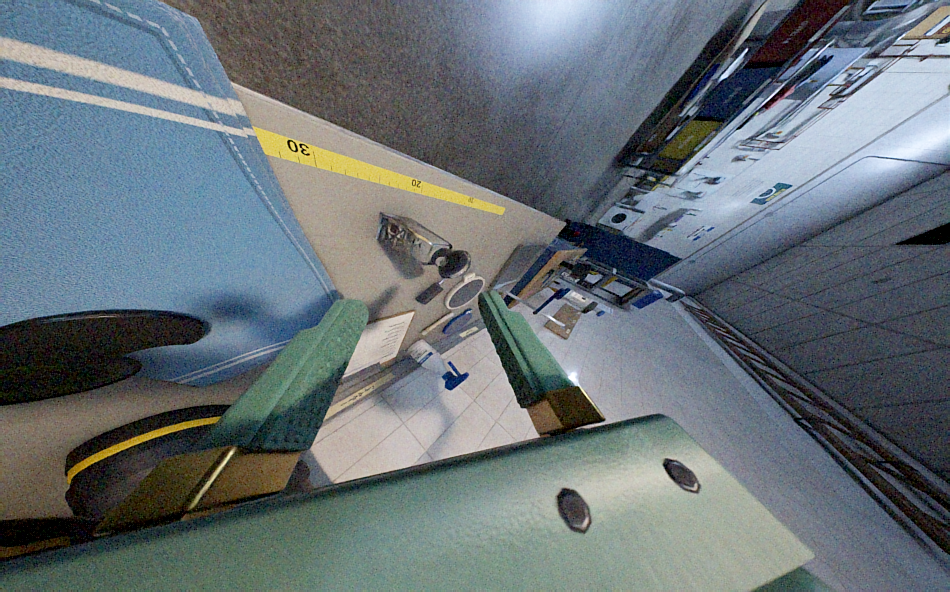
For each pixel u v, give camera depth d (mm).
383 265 256
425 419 547
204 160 104
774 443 941
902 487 959
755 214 4054
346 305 85
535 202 2035
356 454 439
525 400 58
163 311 142
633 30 1143
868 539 656
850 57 2584
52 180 84
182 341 157
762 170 3807
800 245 3807
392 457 454
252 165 116
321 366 59
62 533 226
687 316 2870
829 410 1356
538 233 571
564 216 3071
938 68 2674
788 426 1115
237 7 414
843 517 700
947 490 1059
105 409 170
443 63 702
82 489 160
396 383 610
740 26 1990
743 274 4353
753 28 2147
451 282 438
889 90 2903
